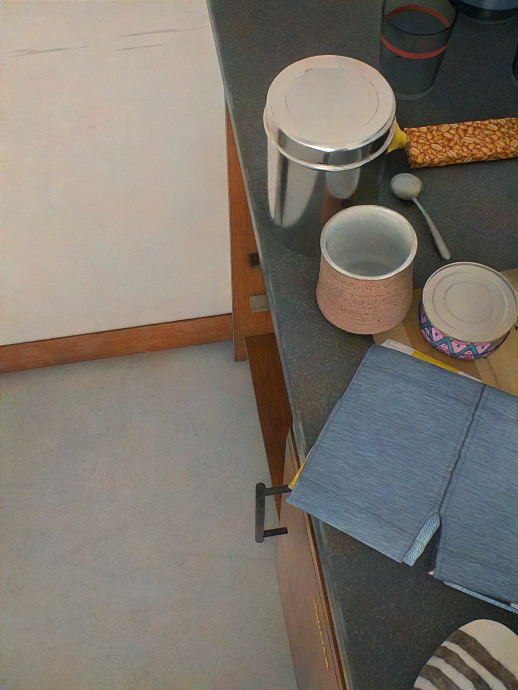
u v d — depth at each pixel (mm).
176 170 1380
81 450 1726
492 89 940
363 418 738
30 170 1326
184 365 1819
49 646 1544
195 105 1269
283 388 1684
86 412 1766
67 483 1692
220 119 1301
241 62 958
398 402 742
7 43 1122
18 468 1707
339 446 726
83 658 1535
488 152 878
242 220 1421
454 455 723
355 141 702
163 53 1178
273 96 725
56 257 1518
